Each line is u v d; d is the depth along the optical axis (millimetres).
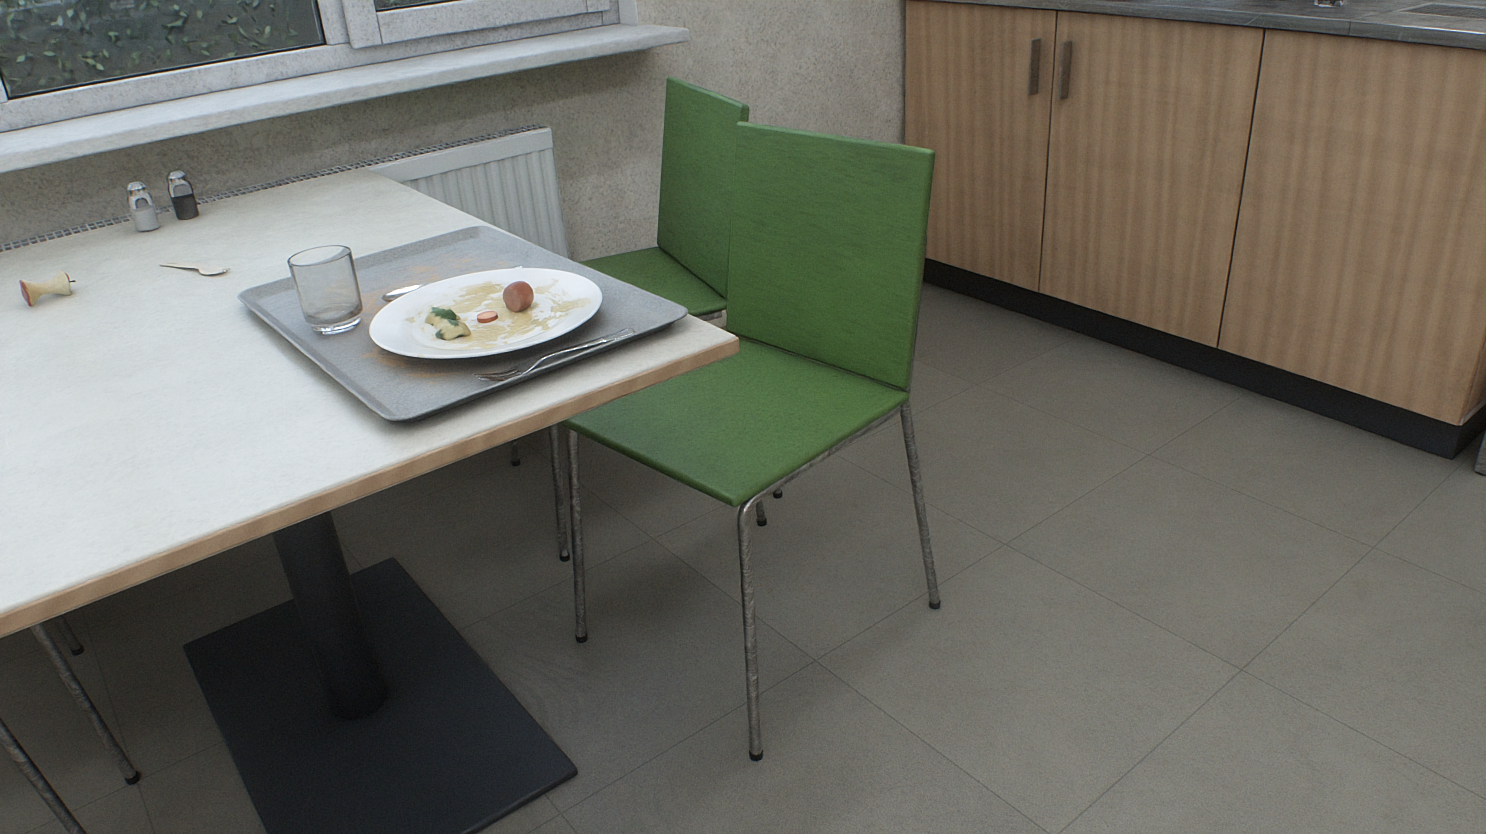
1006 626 1811
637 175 2562
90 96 1842
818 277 1682
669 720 1658
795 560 2023
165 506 898
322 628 1581
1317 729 1546
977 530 2076
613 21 2458
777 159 1685
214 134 1933
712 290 2061
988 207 2907
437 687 1730
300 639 1861
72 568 818
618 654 1807
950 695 1669
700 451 1492
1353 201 2113
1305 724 1557
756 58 2666
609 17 2448
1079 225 2685
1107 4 2383
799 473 1474
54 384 1154
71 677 1484
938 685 1692
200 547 855
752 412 1589
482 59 2087
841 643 1799
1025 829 1426
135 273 1502
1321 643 1714
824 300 1685
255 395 1093
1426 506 2045
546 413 1031
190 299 1381
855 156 1576
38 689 1795
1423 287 2058
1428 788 1429
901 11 2923
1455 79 1882
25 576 811
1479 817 1376
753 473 1429
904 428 1659
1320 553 1934
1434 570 1863
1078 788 1483
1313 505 2076
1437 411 2116
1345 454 2241
